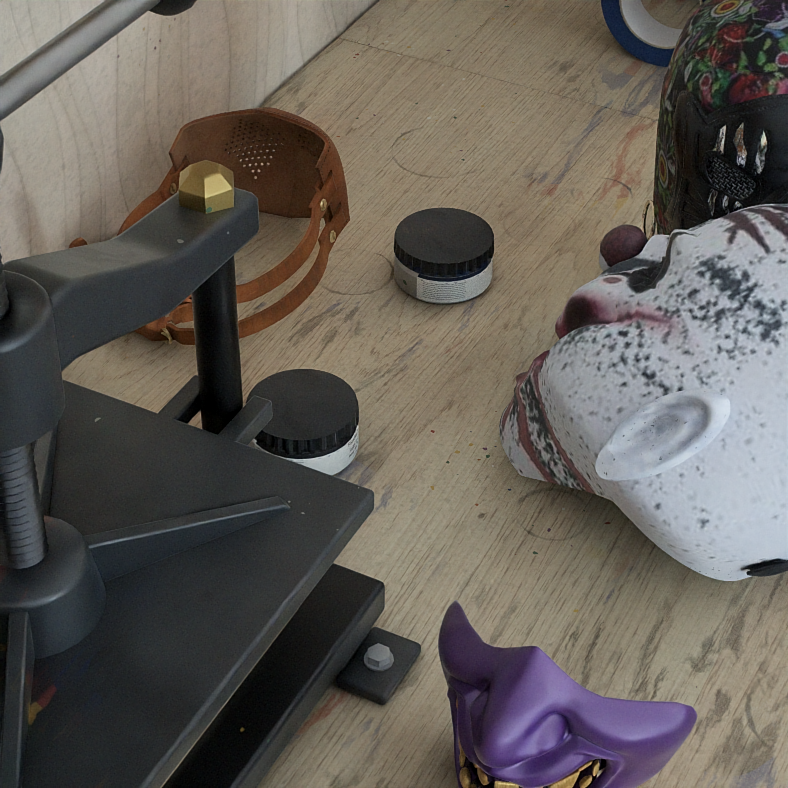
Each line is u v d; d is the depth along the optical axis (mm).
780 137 1129
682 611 1107
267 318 1296
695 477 1015
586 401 1049
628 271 1101
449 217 1371
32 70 791
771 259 1018
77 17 1291
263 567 964
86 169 1363
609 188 1478
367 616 1050
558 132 1546
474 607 1108
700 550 1039
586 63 1640
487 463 1212
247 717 981
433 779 1005
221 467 1026
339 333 1323
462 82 1611
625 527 1165
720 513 1018
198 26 1449
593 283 1091
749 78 1138
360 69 1628
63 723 879
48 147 1308
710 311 1022
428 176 1490
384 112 1569
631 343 1041
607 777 940
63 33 814
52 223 1343
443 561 1139
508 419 1170
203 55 1470
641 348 1036
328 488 1013
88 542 935
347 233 1424
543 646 1083
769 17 1157
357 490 1012
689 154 1172
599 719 917
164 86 1429
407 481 1197
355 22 1699
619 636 1090
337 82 1609
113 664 909
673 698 1052
